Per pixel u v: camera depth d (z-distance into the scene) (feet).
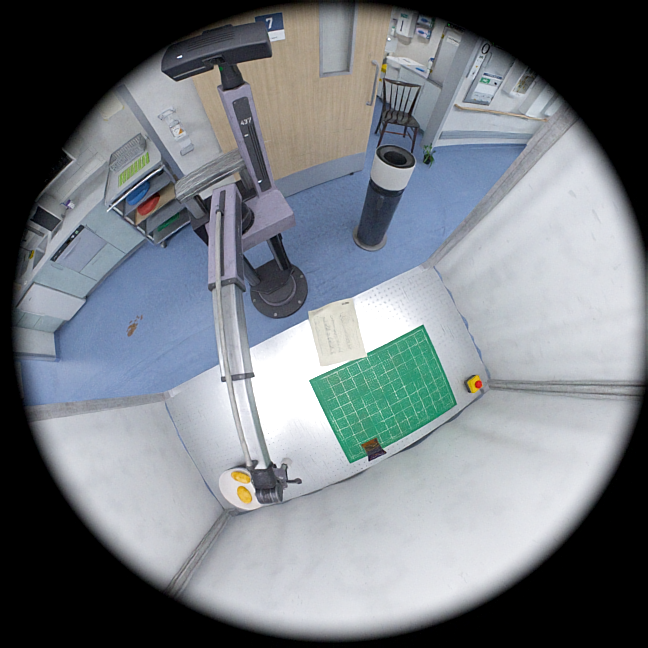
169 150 3.120
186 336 5.810
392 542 1.344
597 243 0.913
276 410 3.174
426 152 6.904
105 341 5.641
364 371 3.305
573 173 0.835
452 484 1.762
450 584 0.655
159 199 4.833
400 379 3.293
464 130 6.356
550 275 1.568
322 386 3.252
